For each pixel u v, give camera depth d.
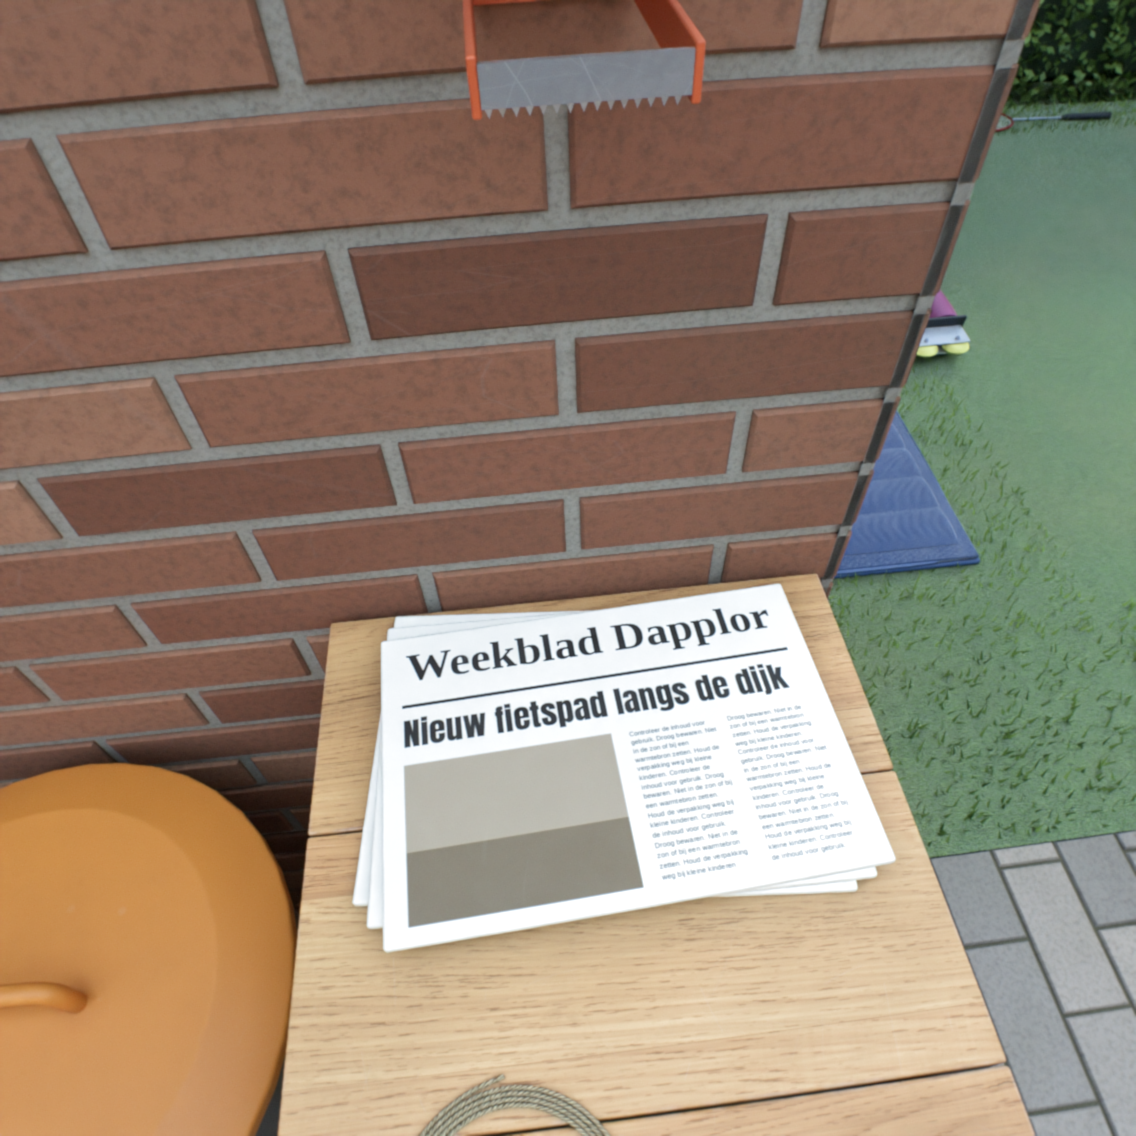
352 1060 0.398
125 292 0.378
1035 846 1.222
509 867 0.441
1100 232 2.438
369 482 0.491
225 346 0.406
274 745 0.732
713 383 0.460
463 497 0.509
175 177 0.341
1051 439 1.825
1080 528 1.644
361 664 0.554
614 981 0.418
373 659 0.556
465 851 0.448
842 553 0.597
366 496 0.500
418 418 0.457
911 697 1.401
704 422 0.482
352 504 0.504
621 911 0.426
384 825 0.459
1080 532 1.637
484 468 0.492
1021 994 1.090
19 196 0.338
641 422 0.479
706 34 0.319
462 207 0.364
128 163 0.334
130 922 0.567
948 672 1.412
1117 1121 0.989
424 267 0.386
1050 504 1.691
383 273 0.386
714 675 0.518
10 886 0.586
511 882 0.436
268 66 0.312
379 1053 0.399
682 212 0.382
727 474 0.525
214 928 0.565
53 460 0.451
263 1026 0.534
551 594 0.598
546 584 0.589
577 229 0.382
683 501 0.534
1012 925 1.149
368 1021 0.409
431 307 0.403
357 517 0.520
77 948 0.555
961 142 0.365
